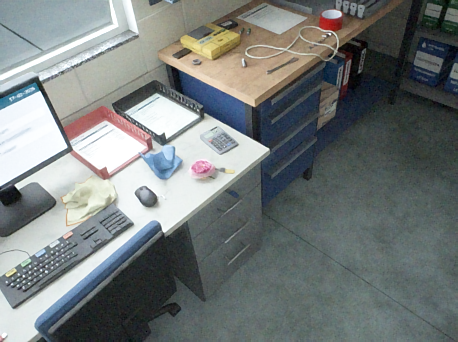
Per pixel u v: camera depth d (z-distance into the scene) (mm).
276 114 1799
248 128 1806
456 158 2560
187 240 1653
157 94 1971
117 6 1776
